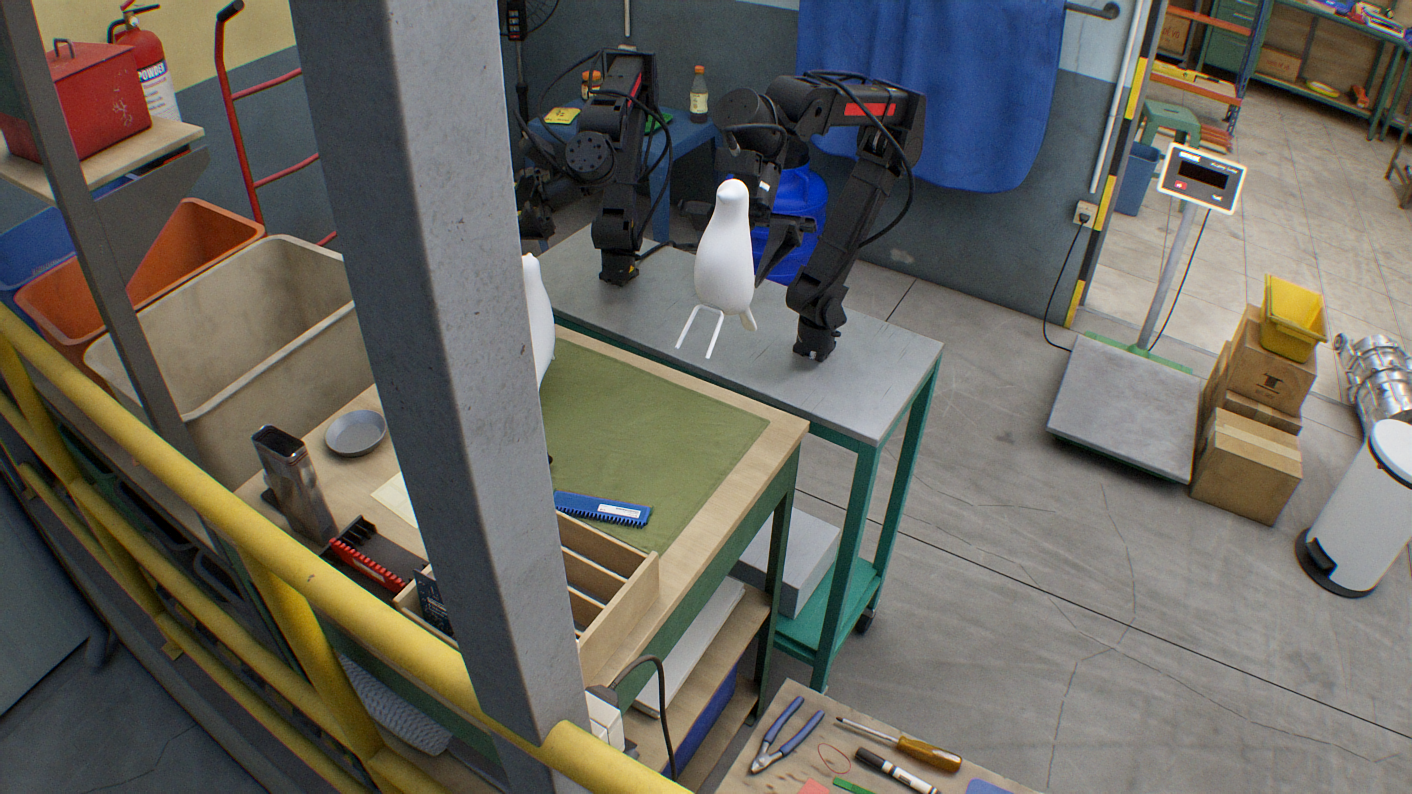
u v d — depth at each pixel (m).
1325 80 5.629
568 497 1.049
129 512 1.810
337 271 1.400
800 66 2.676
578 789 0.672
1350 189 4.241
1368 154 4.859
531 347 0.404
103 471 1.952
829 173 3.003
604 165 1.150
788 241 0.989
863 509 1.265
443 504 0.425
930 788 1.095
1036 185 2.609
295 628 0.810
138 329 0.905
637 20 3.031
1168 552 2.034
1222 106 5.222
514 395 0.405
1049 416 2.309
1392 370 2.304
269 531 0.713
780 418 1.189
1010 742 1.630
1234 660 1.763
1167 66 4.934
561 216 3.364
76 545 1.931
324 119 0.300
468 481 0.397
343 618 0.656
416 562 0.963
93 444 1.376
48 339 1.356
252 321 1.462
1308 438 2.404
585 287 1.461
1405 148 5.162
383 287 0.341
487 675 0.541
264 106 2.428
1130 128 2.505
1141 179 3.458
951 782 1.117
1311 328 2.124
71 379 0.878
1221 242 3.470
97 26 1.815
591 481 1.082
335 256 1.391
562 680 0.568
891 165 1.195
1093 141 2.421
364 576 0.942
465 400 0.371
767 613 1.420
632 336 1.349
